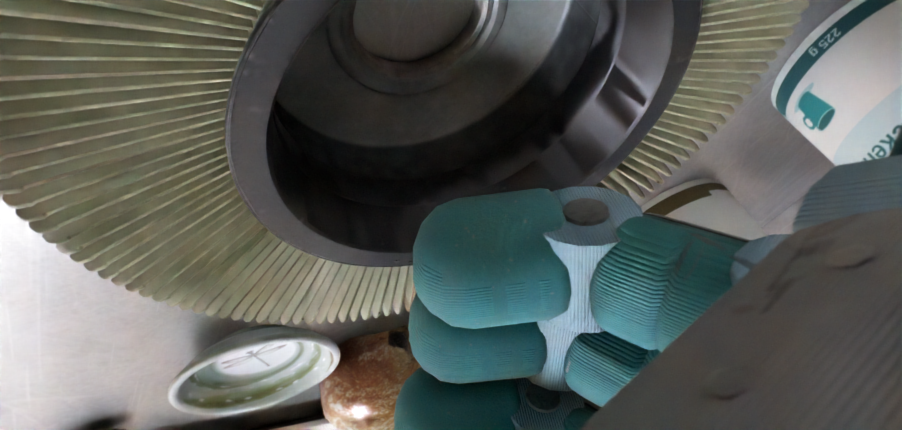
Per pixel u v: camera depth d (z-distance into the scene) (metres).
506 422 0.081
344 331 0.356
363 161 0.200
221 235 0.157
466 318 0.066
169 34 0.109
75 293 0.230
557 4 0.190
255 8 0.112
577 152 0.189
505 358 0.077
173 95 0.117
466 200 0.070
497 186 0.200
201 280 0.163
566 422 0.082
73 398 0.296
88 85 0.105
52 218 0.124
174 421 0.368
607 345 0.073
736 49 0.174
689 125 0.200
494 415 0.082
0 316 0.224
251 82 0.107
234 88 0.107
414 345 0.079
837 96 0.272
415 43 0.193
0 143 0.106
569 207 0.068
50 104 0.104
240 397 0.338
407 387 0.086
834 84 0.272
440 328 0.076
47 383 0.275
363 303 0.221
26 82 0.100
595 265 0.062
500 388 0.084
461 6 0.188
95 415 0.320
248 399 0.341
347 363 0.351
